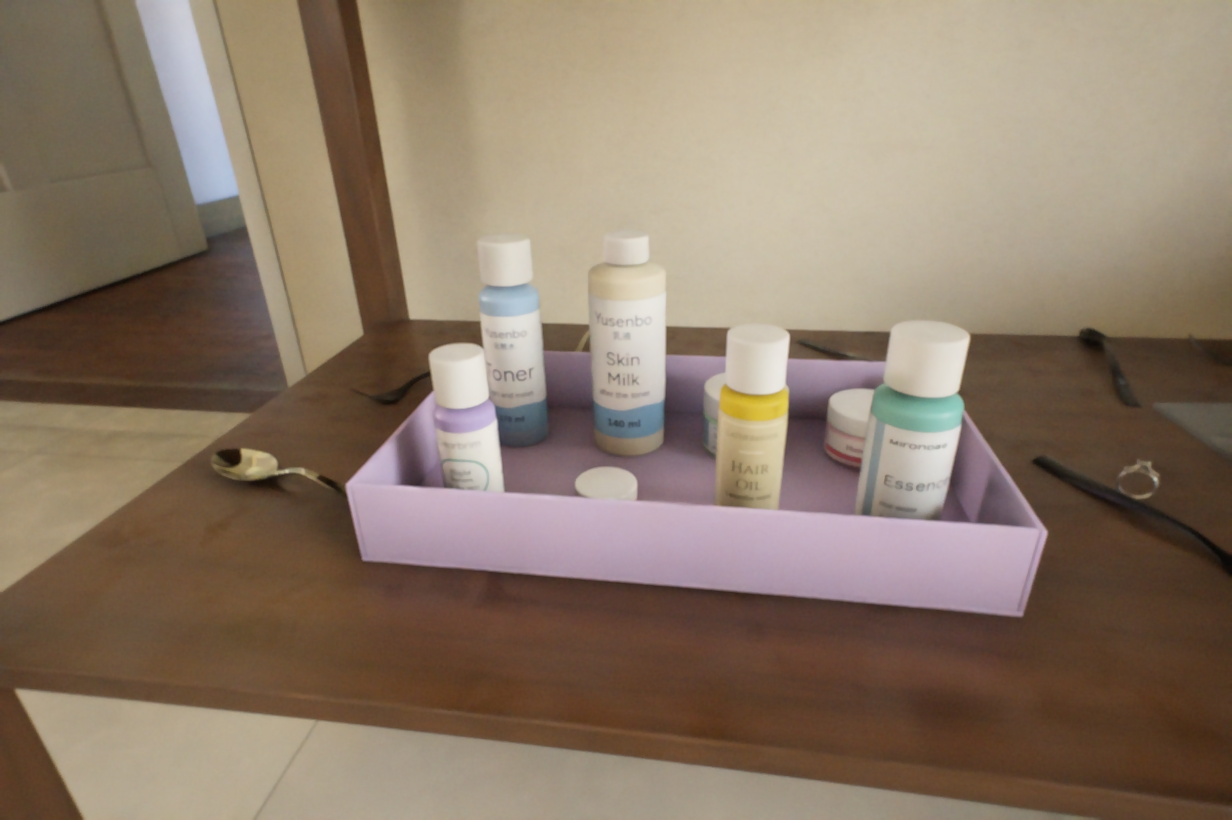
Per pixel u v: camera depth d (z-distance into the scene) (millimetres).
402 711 299
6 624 352
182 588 372
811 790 473
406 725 303
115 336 1353
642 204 749
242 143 789
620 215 758
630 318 433
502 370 468
